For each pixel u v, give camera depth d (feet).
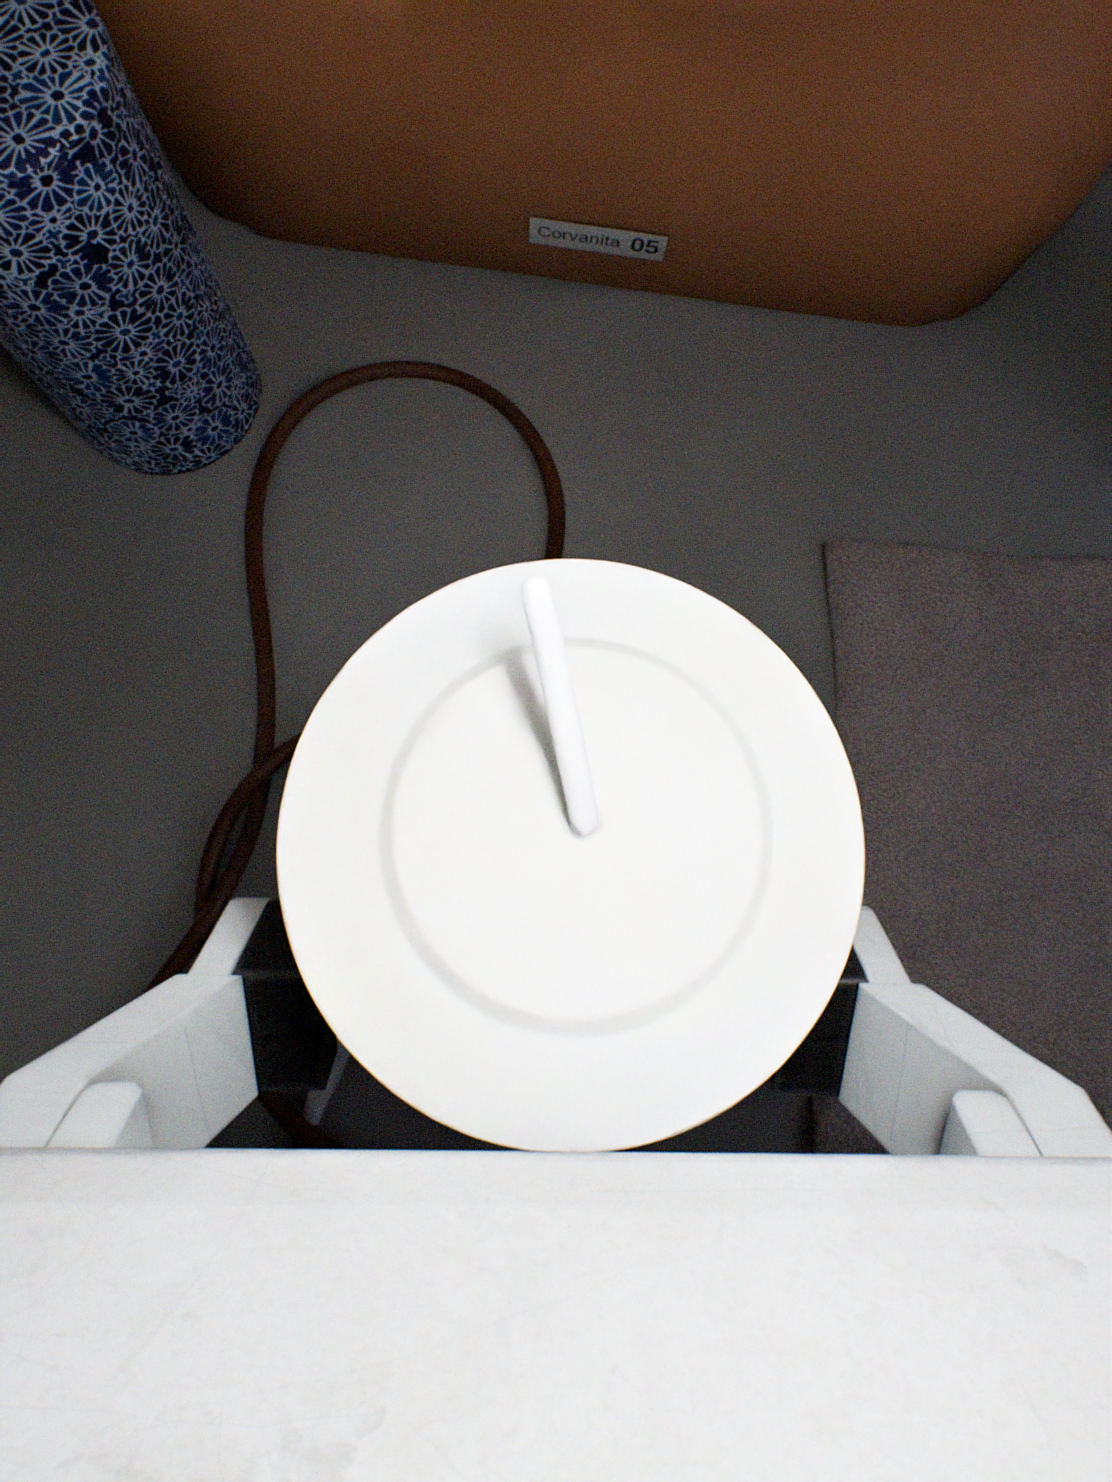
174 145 1.068
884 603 1.093
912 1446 0.181
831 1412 0.186
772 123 0.942
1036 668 1.094
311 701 1.032
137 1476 0.173
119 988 0.946
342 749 0.289
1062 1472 0.178
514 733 0.278
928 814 1.041
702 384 1.165
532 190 1.032
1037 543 1.149
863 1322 0.203
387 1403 0.186
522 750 0.275
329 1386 0.188
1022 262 1.143
